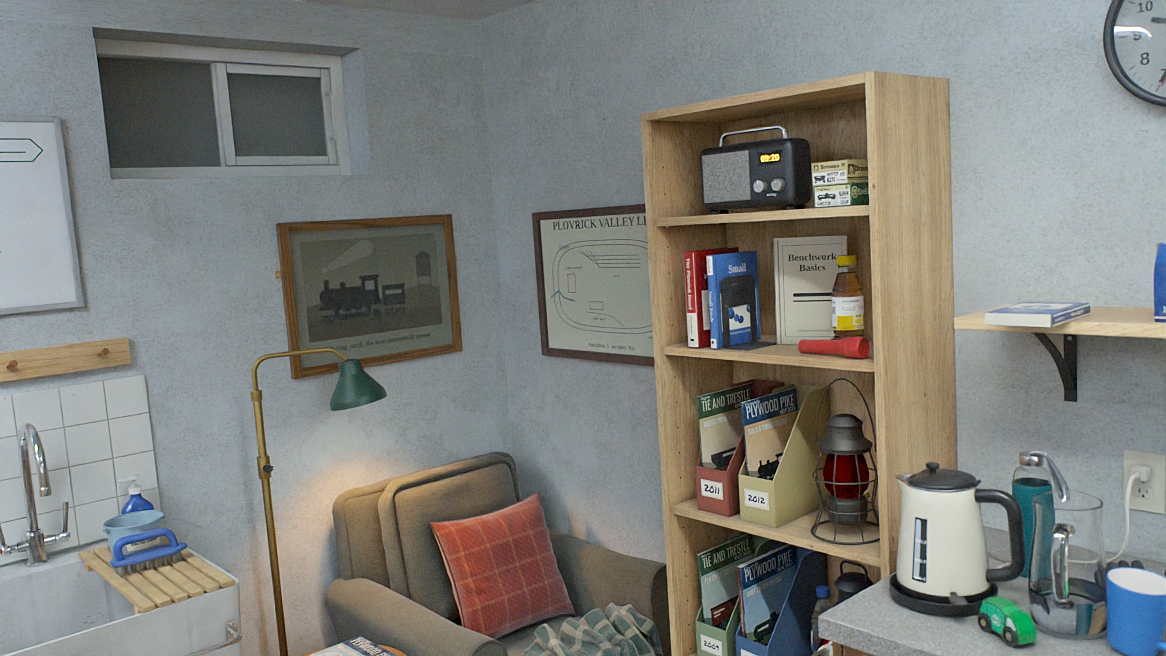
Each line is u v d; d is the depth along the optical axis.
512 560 2.713
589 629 2.566
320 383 2.791
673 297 2.293
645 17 2.560
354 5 2.797
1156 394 1.728
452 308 3.067
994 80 1.878
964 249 1.968
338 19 2.783
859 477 1.967
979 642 1.486
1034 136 1.834
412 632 2.406
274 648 2.728
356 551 2.735
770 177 2.035
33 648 1.778
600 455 2.927
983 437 1.987
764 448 2.195
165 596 1.962
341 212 2.814
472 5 2.896
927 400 1.937
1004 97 1.868
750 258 2.224
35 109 2.270
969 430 2.008
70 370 2.328
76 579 2.260
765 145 2.037
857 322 1.998
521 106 3.007
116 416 2.413
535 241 3.007
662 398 2.281
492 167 3.163
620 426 2.841
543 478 3.163
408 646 2.399
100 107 2.365
